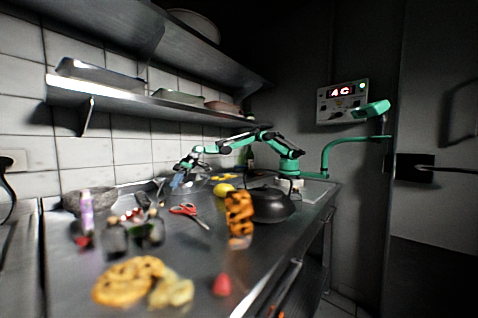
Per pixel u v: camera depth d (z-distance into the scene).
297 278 0.340
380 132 0.563
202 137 0.994
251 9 1.296
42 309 0.492
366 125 0.808
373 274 0.839
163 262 0.285
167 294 0.209
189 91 0.906
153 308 0.204
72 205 0.434
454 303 0.622
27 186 0.495
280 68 1.063
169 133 0.831
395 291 0.729
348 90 0.784
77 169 0.577
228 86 1.084
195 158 0.544
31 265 0.275
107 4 0.456
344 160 0.879
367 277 0.856
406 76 0.655
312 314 0.659
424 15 0.613
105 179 0.640
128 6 0.463
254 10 1.328
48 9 0.472
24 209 0.482
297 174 0.765
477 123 0.528
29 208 0.489
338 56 0.858
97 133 0.613
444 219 0.622
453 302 0.624
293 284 0.324
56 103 0.492
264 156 1.193
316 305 0.697
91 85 0.396
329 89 0.836
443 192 0.618
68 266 0.276
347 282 0.917
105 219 0.454
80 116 0.550
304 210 0.513
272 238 0.358
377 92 0.772
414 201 0.669
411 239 0.684
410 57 0.644
